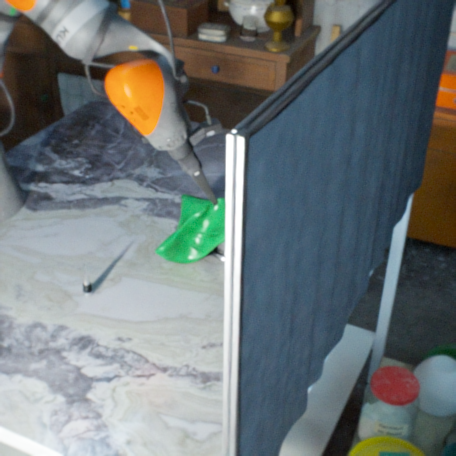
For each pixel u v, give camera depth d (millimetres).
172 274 1661
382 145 1374
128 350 1444
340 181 1121
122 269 1673
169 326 1508
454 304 2972
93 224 1831
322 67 919
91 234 1793
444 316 2905
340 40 1009
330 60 945
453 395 1865
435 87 1835
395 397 1682
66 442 1244
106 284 1623
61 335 1476
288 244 943
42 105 3571
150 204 1920
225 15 3351
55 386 1355
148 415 1301
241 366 906
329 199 1111
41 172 2056
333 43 989
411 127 1687
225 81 3099
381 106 1285
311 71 895
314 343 1300
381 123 1320
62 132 2279
